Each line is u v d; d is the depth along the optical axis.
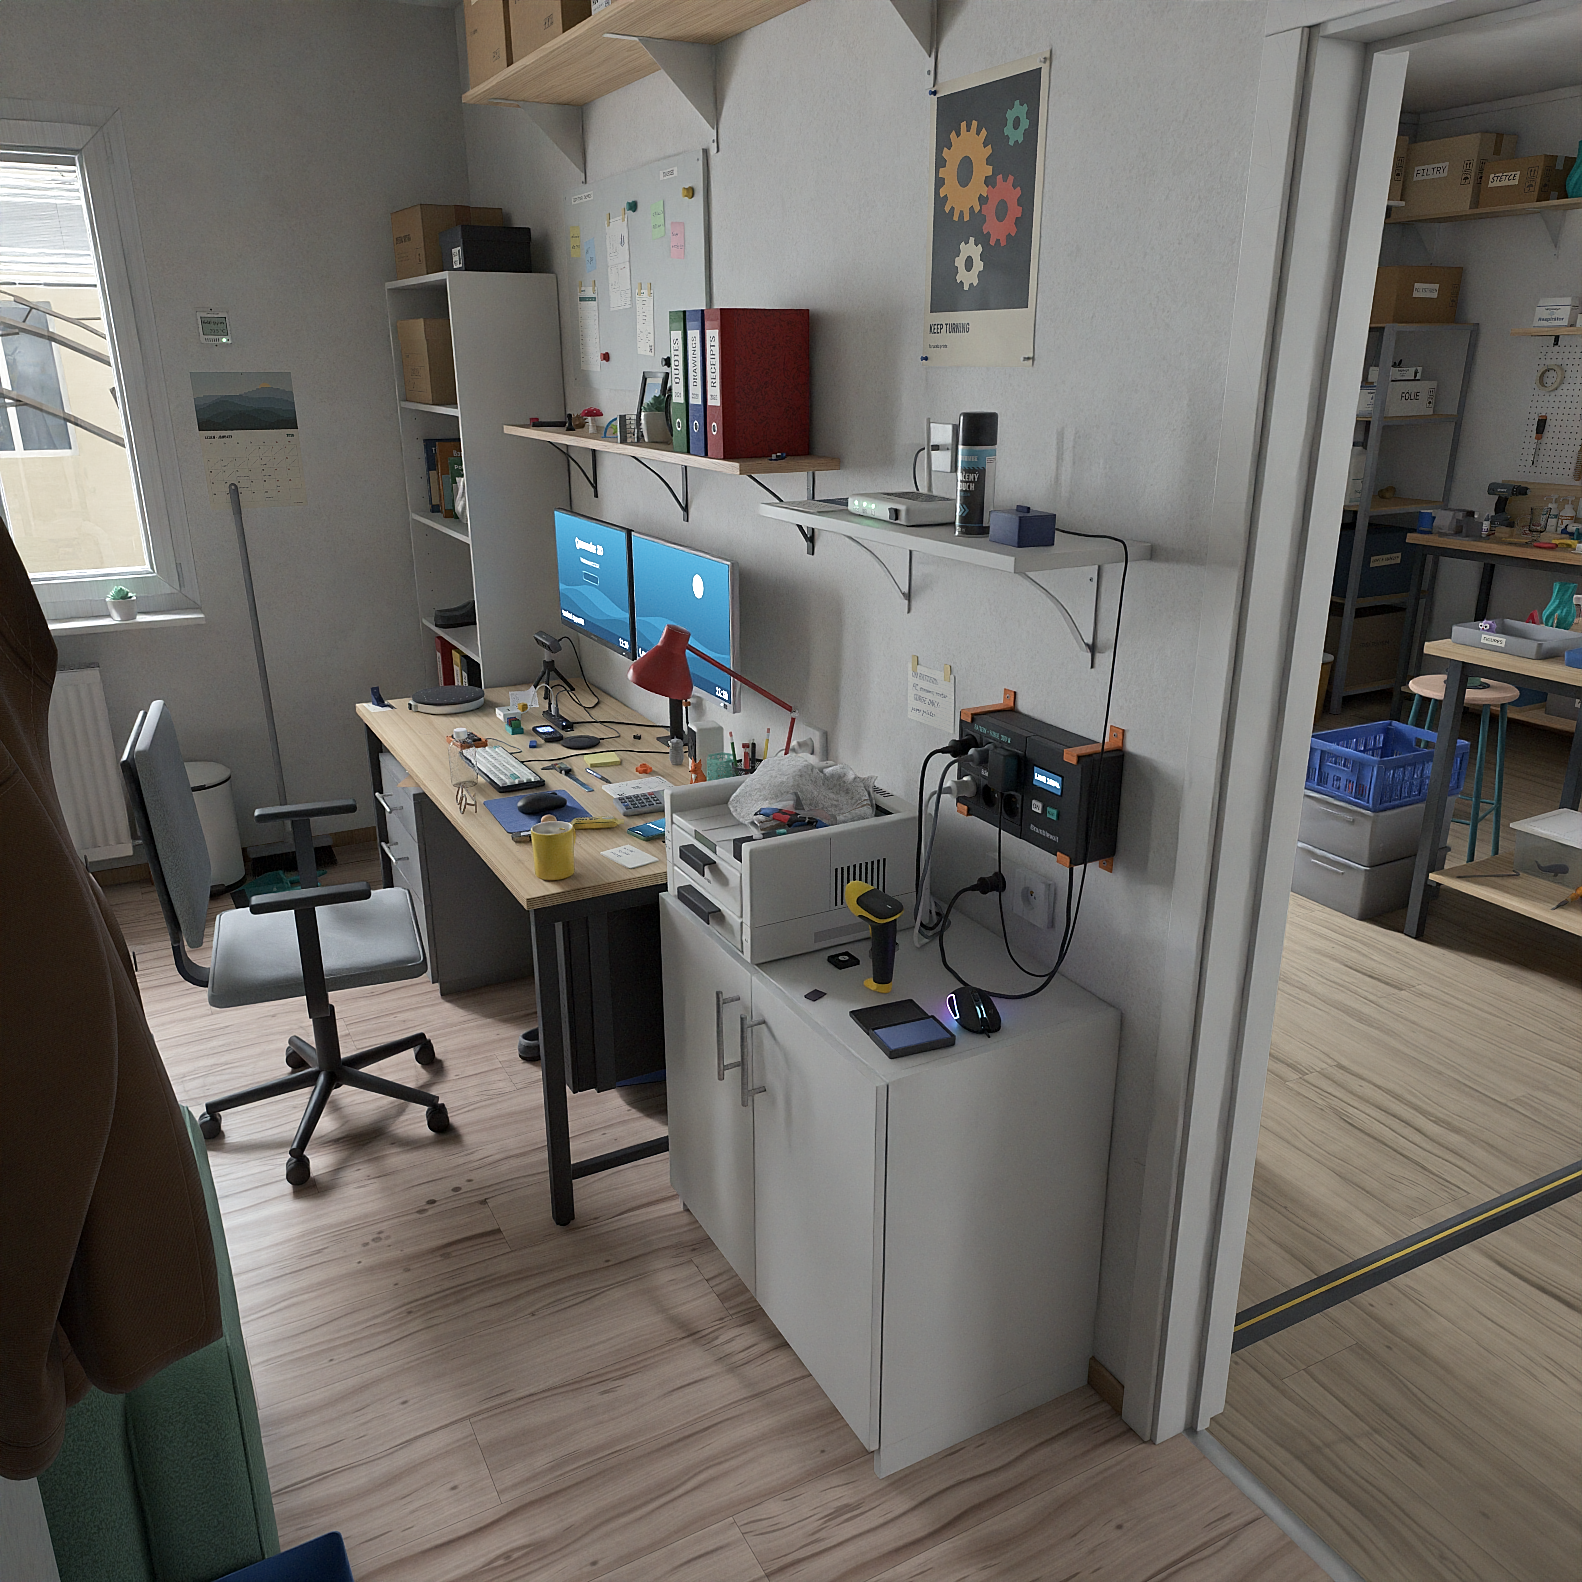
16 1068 0.984
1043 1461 2.109
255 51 3.923
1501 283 5.944
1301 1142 2.946
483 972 3.664
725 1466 2.101
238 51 3.903
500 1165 2.872
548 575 3.951
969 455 1.848
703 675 2.880
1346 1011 3.524
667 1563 1.937
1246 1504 2.033
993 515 1.832
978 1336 2.090
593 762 3.169
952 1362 2.078
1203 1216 2.022
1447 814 4.132
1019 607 2.100
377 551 4.495
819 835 2.165
